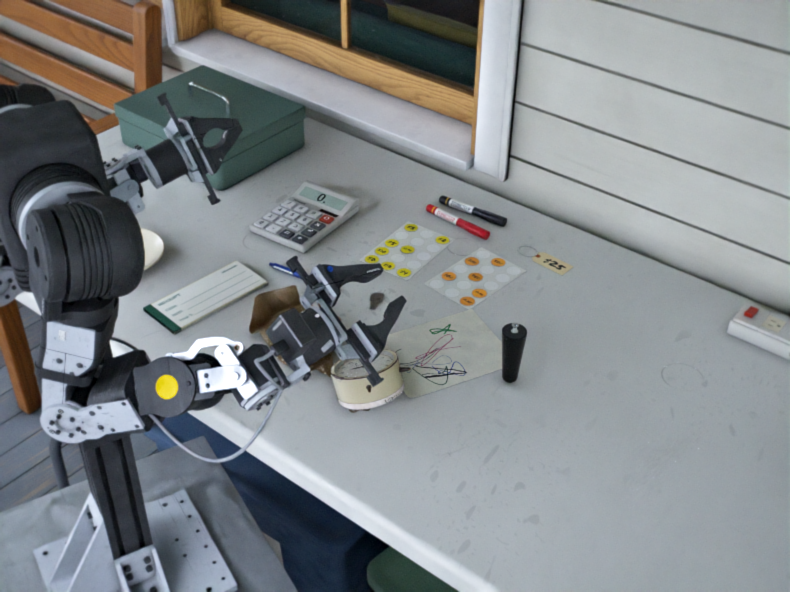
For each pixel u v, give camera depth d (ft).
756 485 4.464
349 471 4.503
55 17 8.282
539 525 4.273
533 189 6.347
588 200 6.112
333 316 3.719
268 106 6.627
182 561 5.134
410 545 4.225
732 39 5.054
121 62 7.946
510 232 6.023
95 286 3.308
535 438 4.677
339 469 4.512
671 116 5.480
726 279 5.754
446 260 5.789
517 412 4.812
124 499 4.673
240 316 5.365
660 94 5.458
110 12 7.816
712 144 5.403
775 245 5.451
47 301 3.305
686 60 5.267
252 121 6.461
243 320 5.338
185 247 5.863
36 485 7.600
